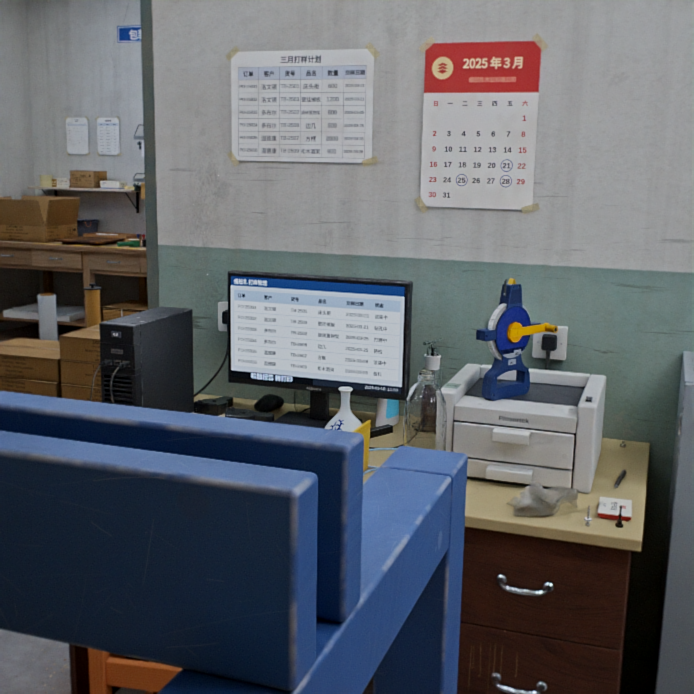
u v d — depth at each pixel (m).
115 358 2.292
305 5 2.490
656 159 2.274
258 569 0.337
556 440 2.010
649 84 2.248
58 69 7.652
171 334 2.436
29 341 5.331
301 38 2.510
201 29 2.600
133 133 7.536
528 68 2.329
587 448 1.999
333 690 0.387
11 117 7.592
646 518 2.448
